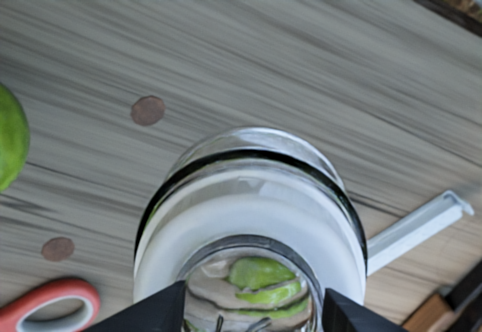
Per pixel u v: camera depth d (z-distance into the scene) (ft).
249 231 0.803
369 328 0.663
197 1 1.343
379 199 1.765
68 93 1.373
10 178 1.217
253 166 0.859
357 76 1.541
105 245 1.604
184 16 1.353
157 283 0.819
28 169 1.441
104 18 1.311
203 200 0.805
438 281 2.006
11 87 1.335
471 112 1.691
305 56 1.476
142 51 1.368
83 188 1.503
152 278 0.816
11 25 1.272
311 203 0.827
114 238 1.600
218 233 0.805
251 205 0.790
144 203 1.570
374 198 1.759
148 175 1.531
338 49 1.490
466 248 1.960
